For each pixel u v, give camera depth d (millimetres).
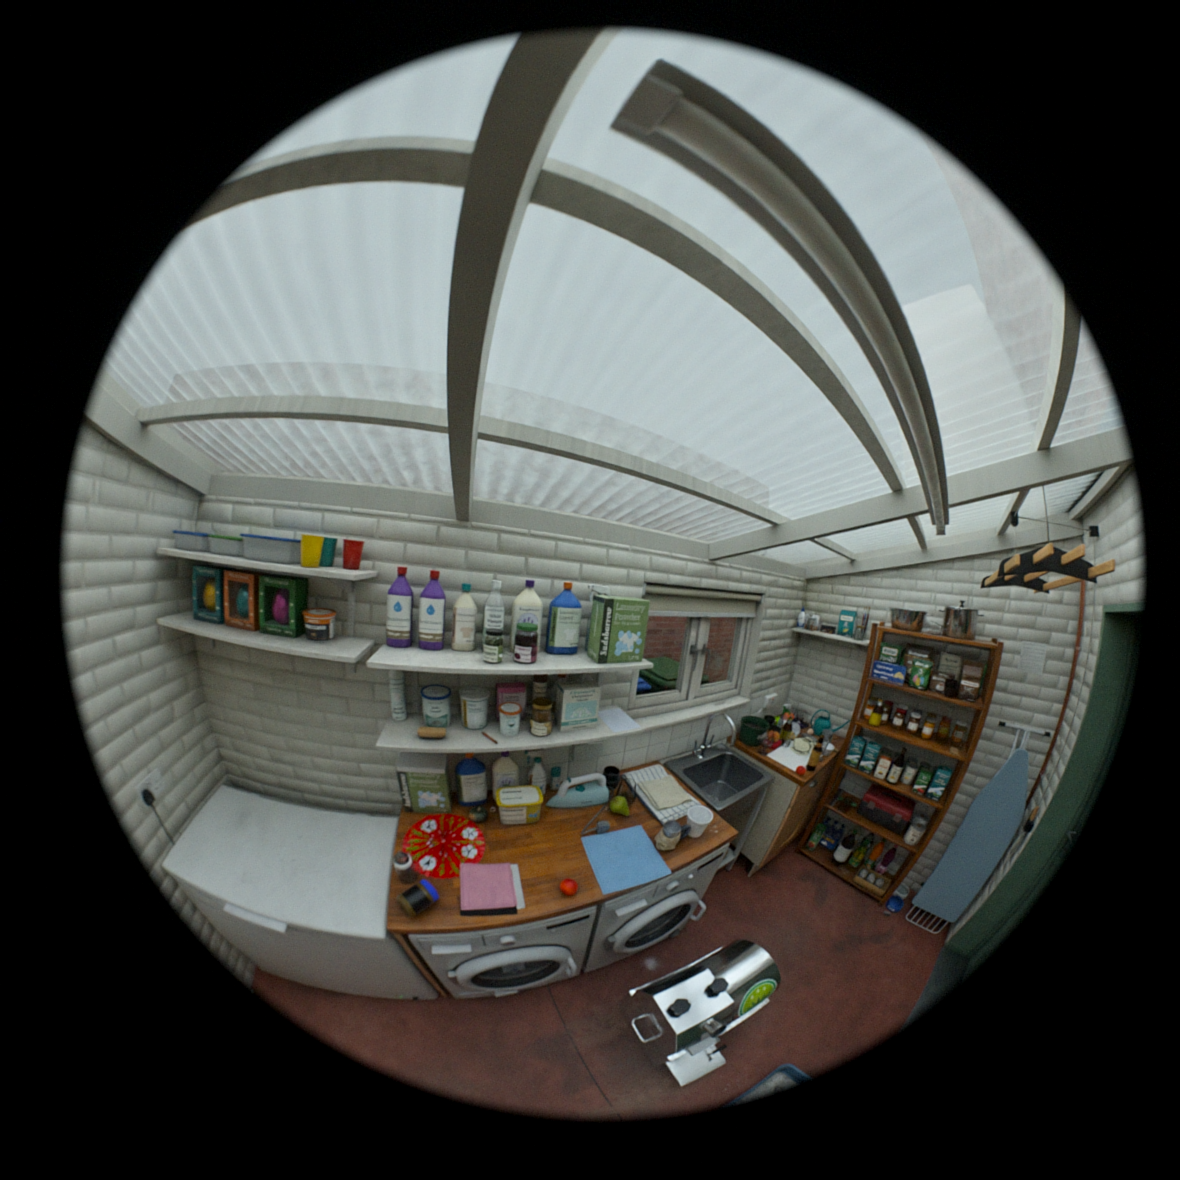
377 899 379
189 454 331
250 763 515
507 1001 371
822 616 1819
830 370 321
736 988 298
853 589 1612
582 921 538
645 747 1337
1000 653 552
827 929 584
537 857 699
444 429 558
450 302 203
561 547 1104
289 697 649
